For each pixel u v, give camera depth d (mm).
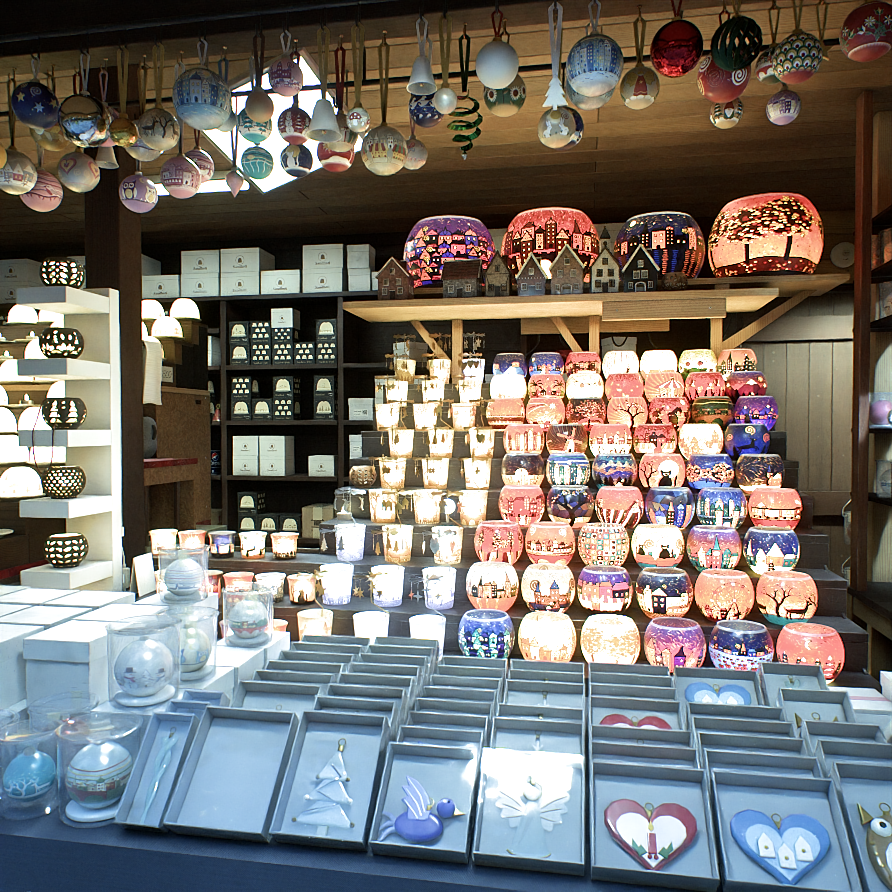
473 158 2788
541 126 1388
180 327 2640
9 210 3444
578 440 1993
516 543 1681
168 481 2266
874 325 2225
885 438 2395
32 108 1360
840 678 1388
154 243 4063
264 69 1844
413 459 1870
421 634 1476
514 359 2373
